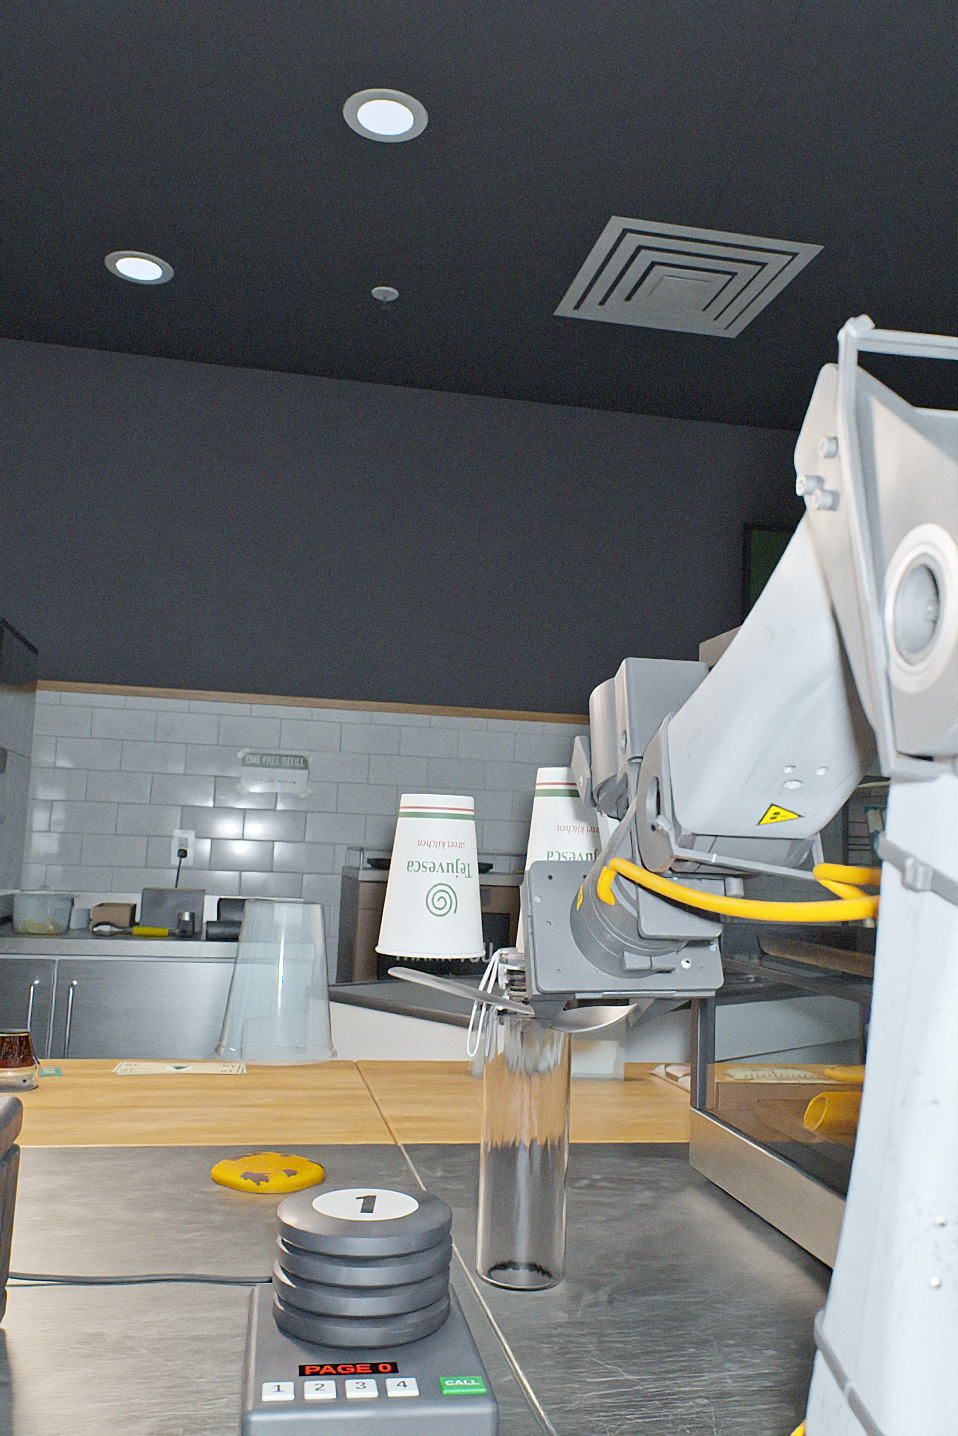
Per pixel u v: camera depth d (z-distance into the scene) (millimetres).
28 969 3142
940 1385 283
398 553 4188
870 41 2396
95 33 2469
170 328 3855
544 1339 731
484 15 2362
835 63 2463
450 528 4234
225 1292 786
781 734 402
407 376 4157
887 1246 290
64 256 3413
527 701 4227
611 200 2996
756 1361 714
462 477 4262
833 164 2811
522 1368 690
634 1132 1282
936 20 2333
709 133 2709
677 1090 1523
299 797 4037
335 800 4060
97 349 4049
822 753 411
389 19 2385
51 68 2588
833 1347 316
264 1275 819
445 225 3147
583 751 679
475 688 4194
